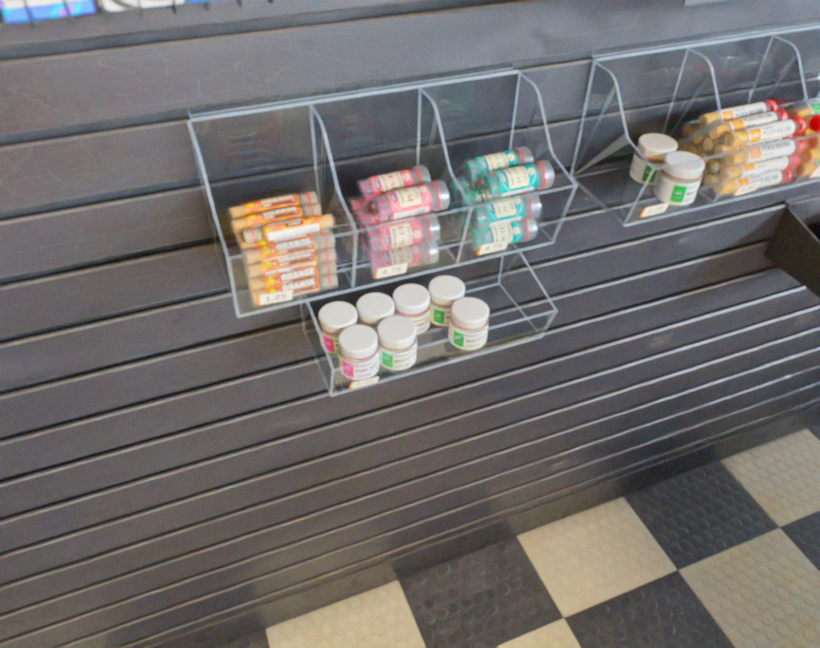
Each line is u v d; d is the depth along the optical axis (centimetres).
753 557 155.0
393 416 111.4
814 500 166.6
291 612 140.6
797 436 181.5
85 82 61.8
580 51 79.7
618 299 114.0
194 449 98.5
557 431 137.4
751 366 148.4
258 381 94.6
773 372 154.5
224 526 113.3
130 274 76.2
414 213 71.8
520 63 79.5
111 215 70.9
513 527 154.4
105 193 69.3
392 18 68.7
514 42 75.6
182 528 110.3
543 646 139.4
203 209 74.4
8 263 70.0
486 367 112.4
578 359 121.1
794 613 145.4
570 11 75.8
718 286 123.1
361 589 145.8
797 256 115.2
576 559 154.0
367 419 109.3
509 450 132.7
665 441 156.4
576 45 78.9
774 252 119.5
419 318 88.5
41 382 82.9
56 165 65.5
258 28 66.0
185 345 87.6
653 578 150.8
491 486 139.0
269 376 94.7
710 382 146.9
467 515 143.2
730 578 151.1
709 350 136.9
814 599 147.8
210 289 81.6
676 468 167.8
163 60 63.1
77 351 80.1
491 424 124.1
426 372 107.3
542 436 136.4
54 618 111.9
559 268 103.2
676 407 147.5
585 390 128.8
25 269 71.1
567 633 141.5
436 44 72.3
